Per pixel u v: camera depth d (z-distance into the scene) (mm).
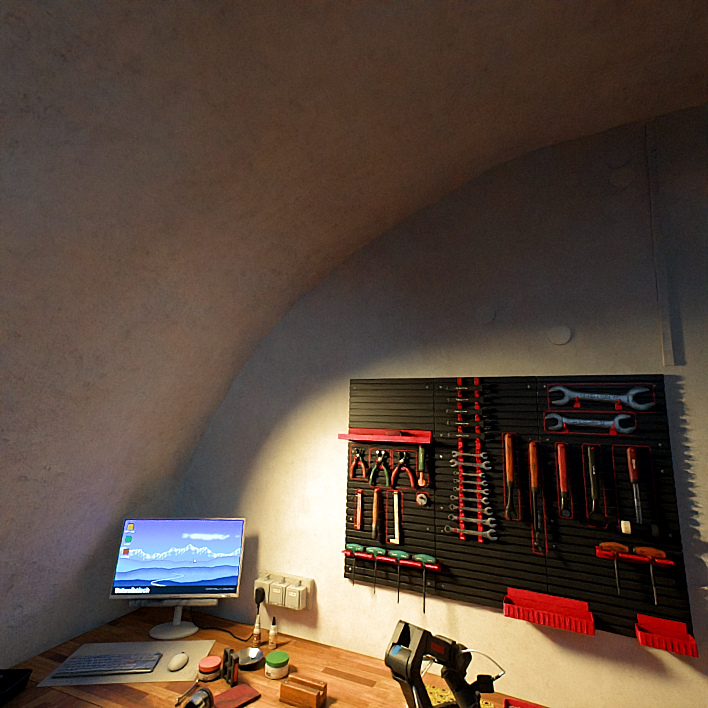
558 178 1896
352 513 1996
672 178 1724
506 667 1681
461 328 1960
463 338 1949
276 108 1366
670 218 1702
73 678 1693
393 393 2009
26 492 1713
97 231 1386
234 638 1991
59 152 1176
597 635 1586
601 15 1363
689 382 1592
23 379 1536
